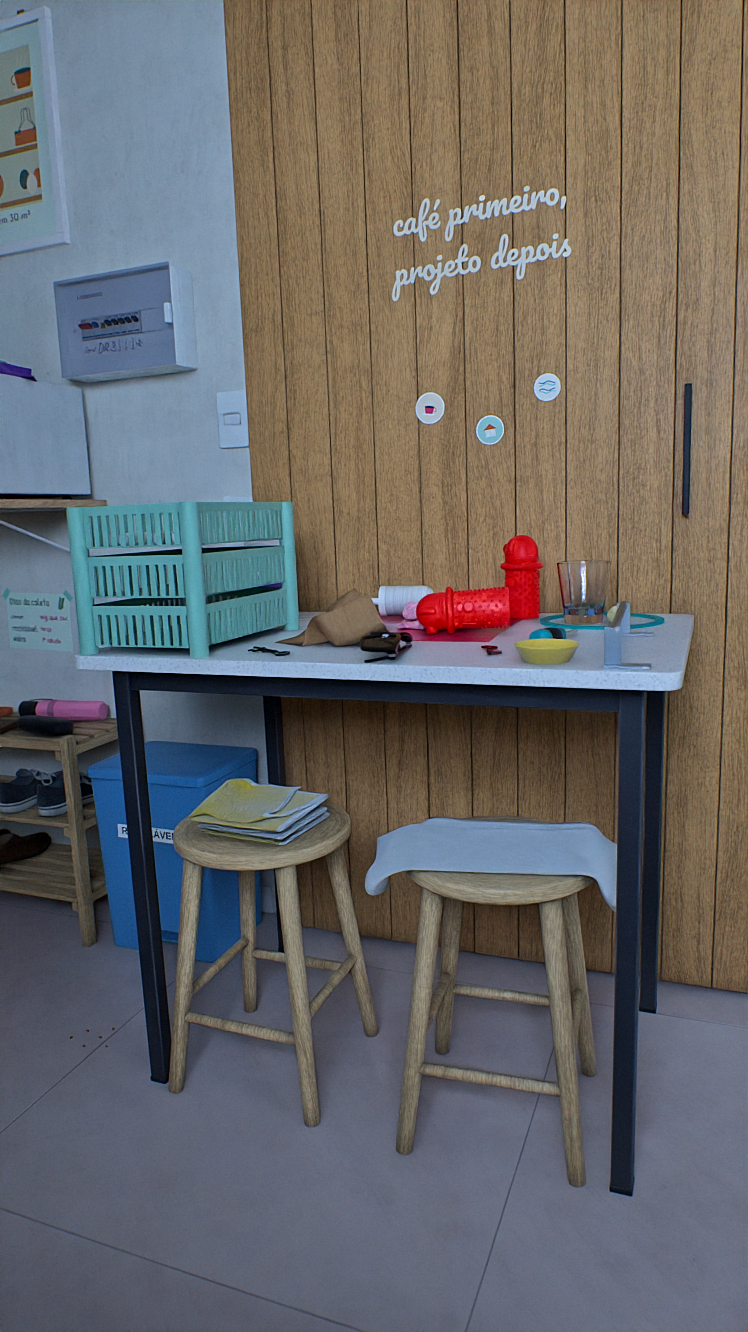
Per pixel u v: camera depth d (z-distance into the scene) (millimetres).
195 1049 1588
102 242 1970
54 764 2311
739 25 1390
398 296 1676
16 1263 1130
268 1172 1278
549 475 1634
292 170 1707
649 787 1568
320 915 2005
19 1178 1281
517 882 1191
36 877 2102
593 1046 1459
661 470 1560
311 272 1731
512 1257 1113
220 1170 1285
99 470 2087
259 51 1687
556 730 1720
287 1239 1156
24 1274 1112
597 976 1785
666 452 1551
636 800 1101
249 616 1406
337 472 1789
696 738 1624
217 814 1406
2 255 2061
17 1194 1250
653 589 1603
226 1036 1625
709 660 1590
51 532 2174
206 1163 1301
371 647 1162
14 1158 1323
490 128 1559
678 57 1430
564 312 1571
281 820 1387
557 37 1491
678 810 1660
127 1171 1289
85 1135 1370
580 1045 1458
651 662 1088
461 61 1555
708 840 1650
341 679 1230
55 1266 1124
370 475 1764
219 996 1765
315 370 1766
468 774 1806
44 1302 1070
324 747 1920
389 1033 1616
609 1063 1501
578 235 1538
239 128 1731
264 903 2134
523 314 1598
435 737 1818
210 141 1831
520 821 1425
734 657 1573
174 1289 1084
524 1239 1141
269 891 2122
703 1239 1128
